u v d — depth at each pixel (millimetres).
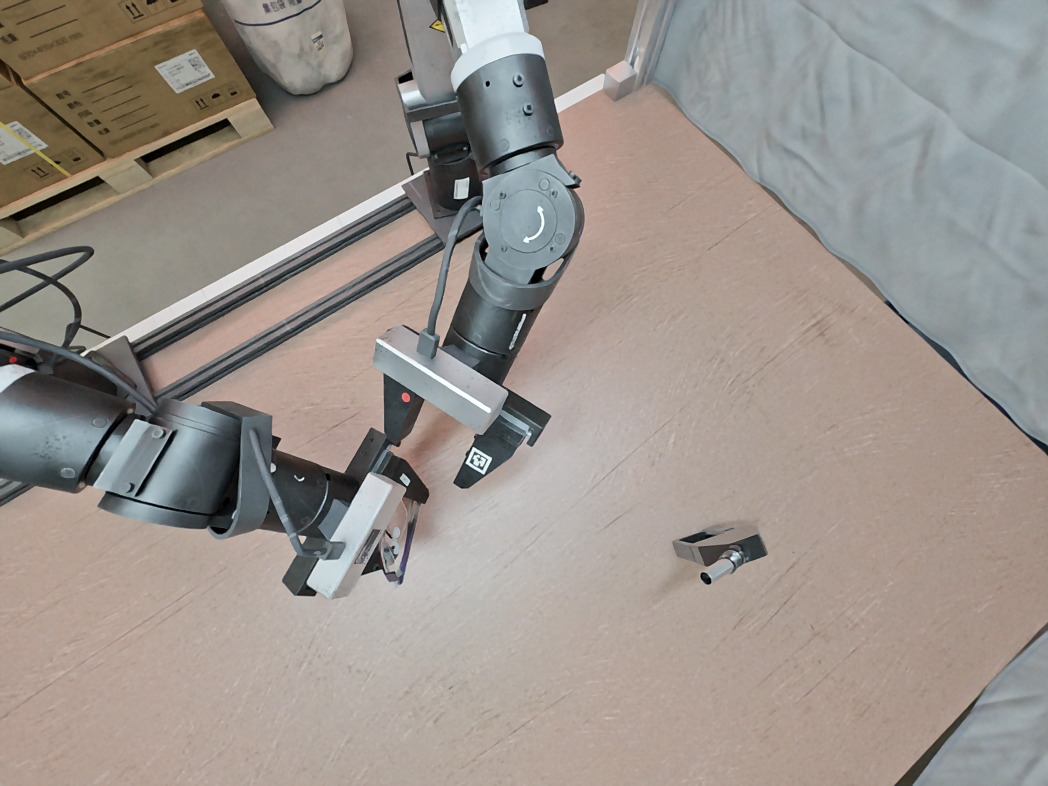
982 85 413
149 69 1436
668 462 535
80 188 1724
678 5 618
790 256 625
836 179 571
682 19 628
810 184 603
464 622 481
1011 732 416
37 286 377
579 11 2034
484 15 231
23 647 475
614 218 646
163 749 446
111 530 512
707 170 673
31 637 478
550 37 1981
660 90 1879
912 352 579
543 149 248
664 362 576
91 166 1577
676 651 472
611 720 453
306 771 440
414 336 276
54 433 216
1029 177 423
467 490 525
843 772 439
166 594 491
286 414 555
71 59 1326
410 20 374
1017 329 501
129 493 229
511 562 500
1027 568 497
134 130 1552
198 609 486
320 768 441
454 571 497
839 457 537
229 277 620
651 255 626
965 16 397
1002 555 501
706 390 563
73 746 447
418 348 263
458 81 241
